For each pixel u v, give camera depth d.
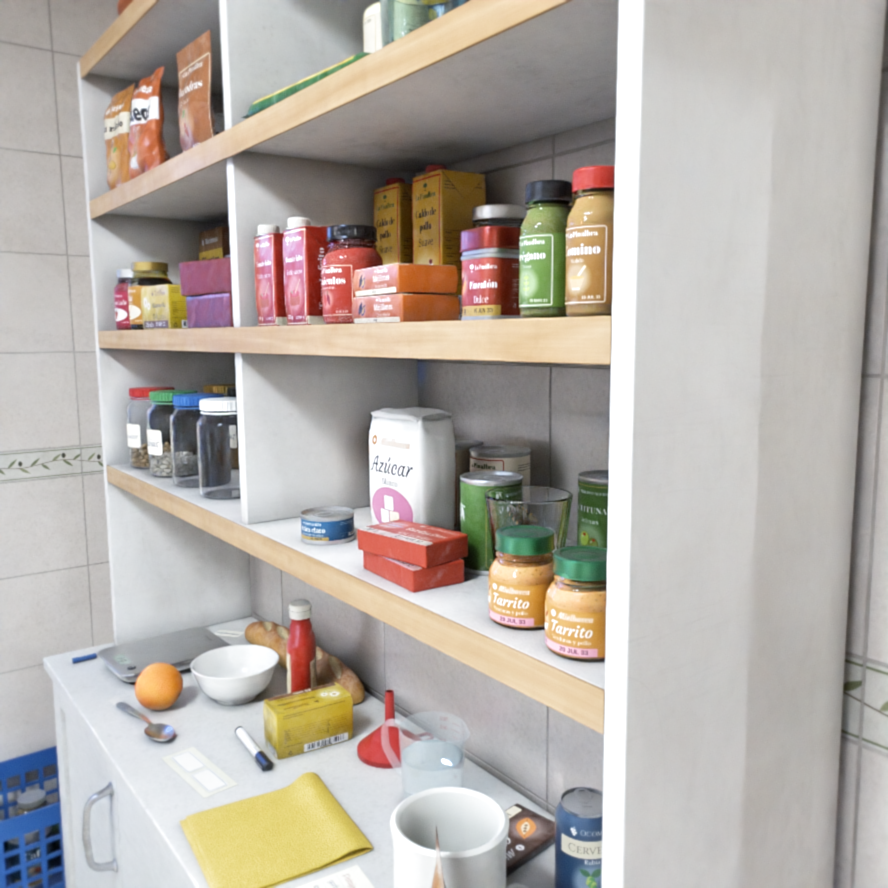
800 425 0.654
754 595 0.640
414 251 1.060
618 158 0.527
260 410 1.089
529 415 1.061
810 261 0.638
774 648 0.665
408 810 0.864
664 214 0.533
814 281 0.644
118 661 1.511
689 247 0.551
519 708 1.128
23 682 2.195
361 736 1.283
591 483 0.851
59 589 2.224
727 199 0.570
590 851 0.871
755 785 0.668
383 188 1.112
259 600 1.827
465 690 1.226
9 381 2.102
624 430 0.541
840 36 0.630
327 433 1.152
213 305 1.154
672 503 0.569
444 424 0.922
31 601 2.186
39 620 2.202
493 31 0.611
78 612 2.259
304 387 1.123
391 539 0.829
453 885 0.785
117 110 1.477
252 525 1.091
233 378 1.753
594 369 0.964
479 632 0.694
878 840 0.740
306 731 1.229
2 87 2.029
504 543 0.697
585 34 0.647
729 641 0.626
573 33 0.645
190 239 1.669
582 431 0.988
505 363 1.092
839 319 0.672
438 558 0.809
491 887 0.803
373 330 0.781
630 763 0.570
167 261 1.647
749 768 0.660
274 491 1.113
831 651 0.719
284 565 0.987
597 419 0.967
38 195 2.098
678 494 0.571
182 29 1.313
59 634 2.236
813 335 0.651
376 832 1.037
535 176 1.016
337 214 1.126
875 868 0.744
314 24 1.079
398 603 0.786
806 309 0.642
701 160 0.549
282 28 1.054
